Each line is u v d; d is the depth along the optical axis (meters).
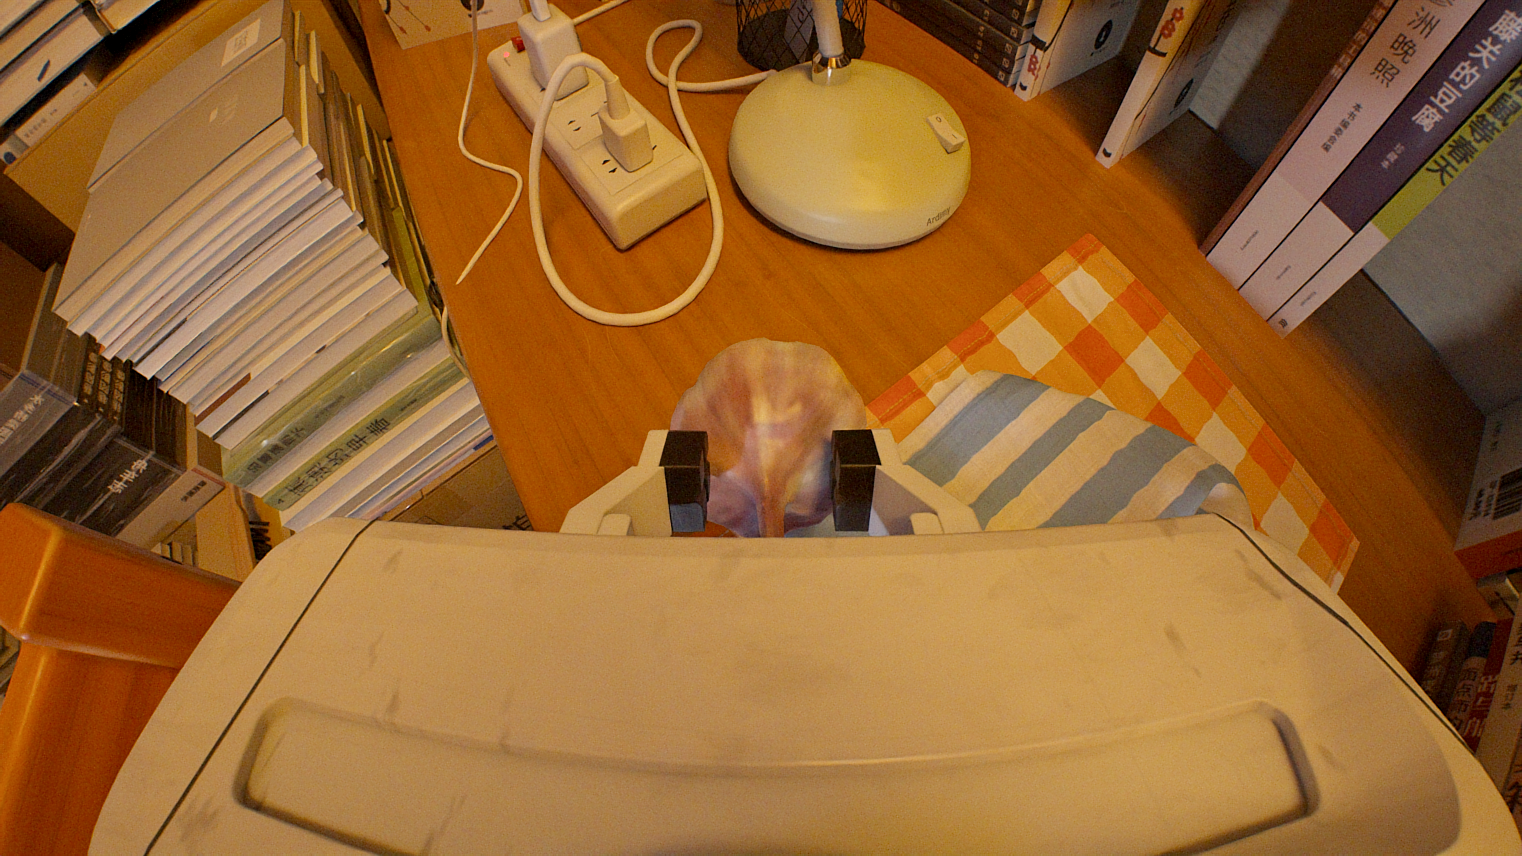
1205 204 0.301
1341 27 0.222
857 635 0.070
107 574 0.109
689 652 0.069
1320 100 0.178
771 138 0.282
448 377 0.434
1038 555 0.079
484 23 0.437
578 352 0.273
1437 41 0.122
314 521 0.422
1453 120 0.129
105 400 0.445
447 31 0.438
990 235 0.292
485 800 0.053
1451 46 0.118
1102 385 0.247
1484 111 0.117
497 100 0.381
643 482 0.114
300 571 0.078
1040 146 0.325
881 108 0.273
